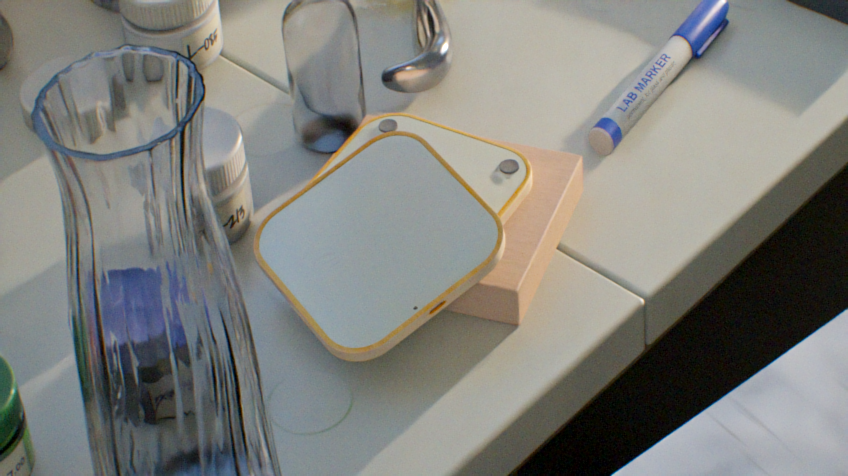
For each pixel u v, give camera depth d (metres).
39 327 1.008
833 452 0.851
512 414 0.940
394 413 0.946
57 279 1.033
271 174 1.082
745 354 1.688
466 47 1.153
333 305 0.962
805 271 1.589
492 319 0.986
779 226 1.177
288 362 0.976
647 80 1.092
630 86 1.090
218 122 1.039
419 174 1.000
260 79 1.146
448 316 0.991
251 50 1.167
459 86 1.126
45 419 0.960
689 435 0.865
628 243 1.020
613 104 1.081
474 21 1.171
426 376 0.962
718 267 1.033
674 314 1.016
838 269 1.561
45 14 1.212
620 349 0.988
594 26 1.159
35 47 1.187
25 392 0.974
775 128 1.079
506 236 0.999
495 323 0.985
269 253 0.989
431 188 0.994
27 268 1.041
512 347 0.972
